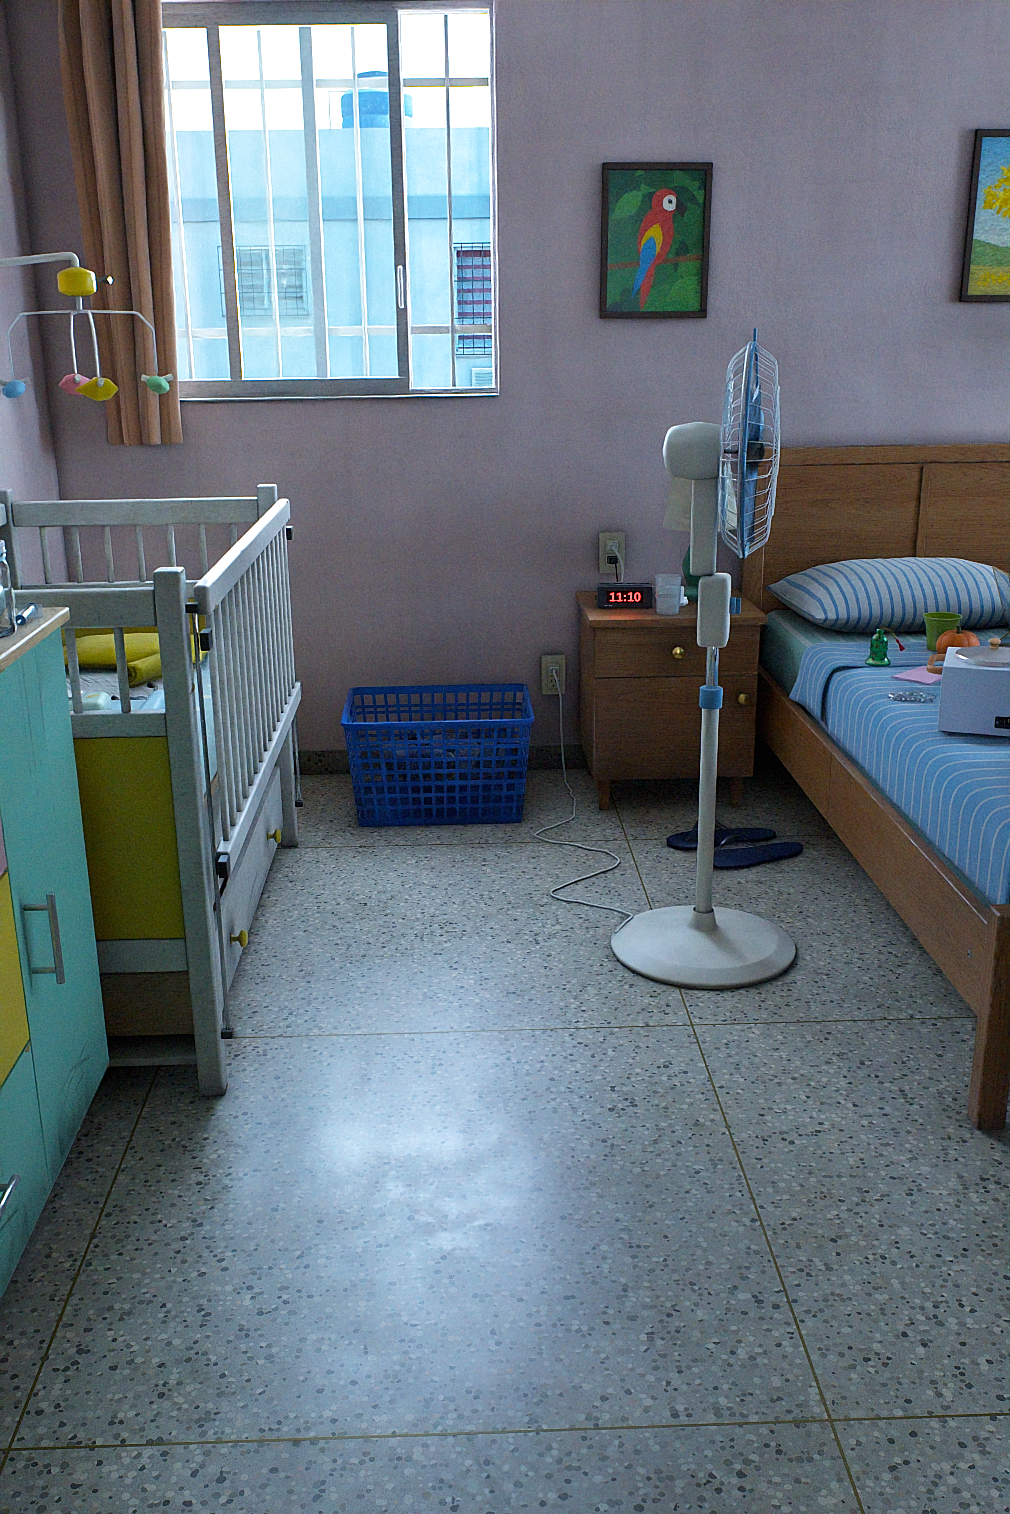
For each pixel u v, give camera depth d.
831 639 3.561
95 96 3.425
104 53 3.439
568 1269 1.953
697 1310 1.868
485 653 4.053
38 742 1.974
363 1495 1.579
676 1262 1.964
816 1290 1.903
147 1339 1.829
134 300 3.582
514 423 3.854
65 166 3.617
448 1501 1.570
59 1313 1.880
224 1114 2.353
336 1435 1.666
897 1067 2.469
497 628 4.031
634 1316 1.858
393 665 4.055
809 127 3.645
